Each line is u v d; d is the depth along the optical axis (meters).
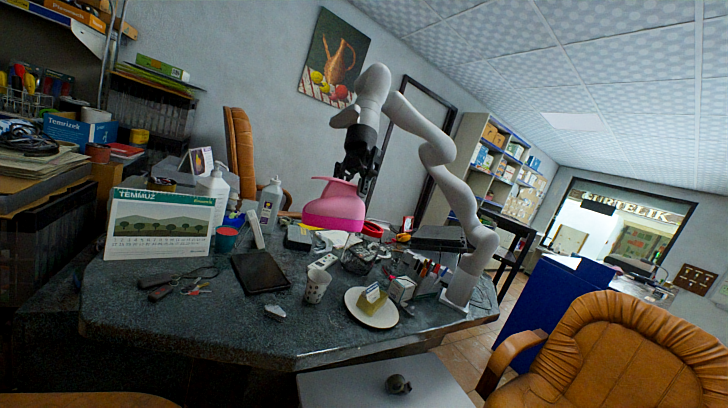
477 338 1.983
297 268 0.810
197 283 0.583
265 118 1.896
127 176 1.123
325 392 0.739
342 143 2.290
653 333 0.906
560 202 4.644
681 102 1.618
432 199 3.081
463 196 0.782
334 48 1.947
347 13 1.921
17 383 0.564
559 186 4.635
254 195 1.436
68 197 0.764
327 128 2.170
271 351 0.479
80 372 0.625
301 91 1.939
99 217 1.018
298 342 0.523
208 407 0.782
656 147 2.420
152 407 0.392
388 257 1.158
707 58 1.211
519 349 0.944
